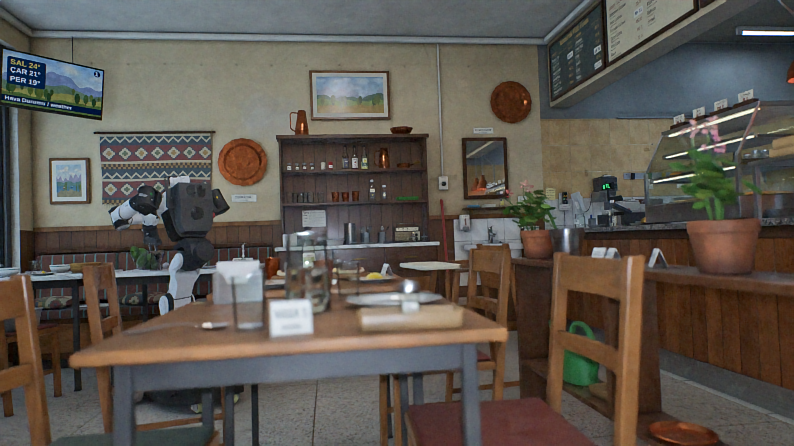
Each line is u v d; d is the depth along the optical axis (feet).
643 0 11.586
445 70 16.252
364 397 9.870
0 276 11.750
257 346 2.710
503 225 16.307
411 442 4.533
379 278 6.319
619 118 16.901
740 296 8.957
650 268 5.013
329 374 2.913
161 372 2.800
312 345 2.745
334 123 15.759
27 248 14.268
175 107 15.181
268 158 15.476
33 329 4.145
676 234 10.487
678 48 17.292
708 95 17.380
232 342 2.755
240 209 15.328
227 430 5.628
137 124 15.032
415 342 2.815
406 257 14.222
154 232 11.321
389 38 15.849
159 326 3.142
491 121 16.392
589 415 8.473
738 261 4.050
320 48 15.773
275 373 2.876
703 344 9.882
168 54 15.201
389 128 15.970
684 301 10.361
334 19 14.576
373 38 15.786
